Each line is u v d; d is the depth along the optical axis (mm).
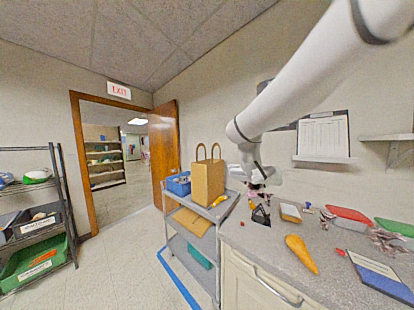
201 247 787
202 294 834
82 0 639
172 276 957
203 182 757
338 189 599
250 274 453
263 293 423
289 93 104
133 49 1024
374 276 296
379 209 509
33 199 1003
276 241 443
